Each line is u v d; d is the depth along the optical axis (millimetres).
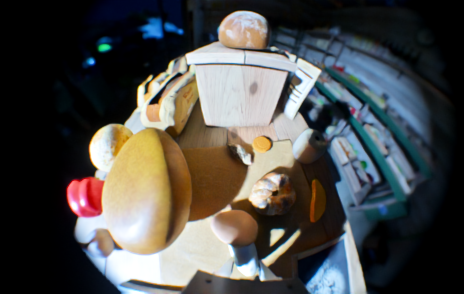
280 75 184
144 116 156
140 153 91
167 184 81
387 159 492
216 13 1339
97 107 688
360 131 766
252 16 118
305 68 250
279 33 1890
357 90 946
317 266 73
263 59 147
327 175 220
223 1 1153
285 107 346
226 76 171
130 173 70
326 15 1225
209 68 152
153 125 178
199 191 159
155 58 1754
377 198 583
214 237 109
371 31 598
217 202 154
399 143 553
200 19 1186
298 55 2181
